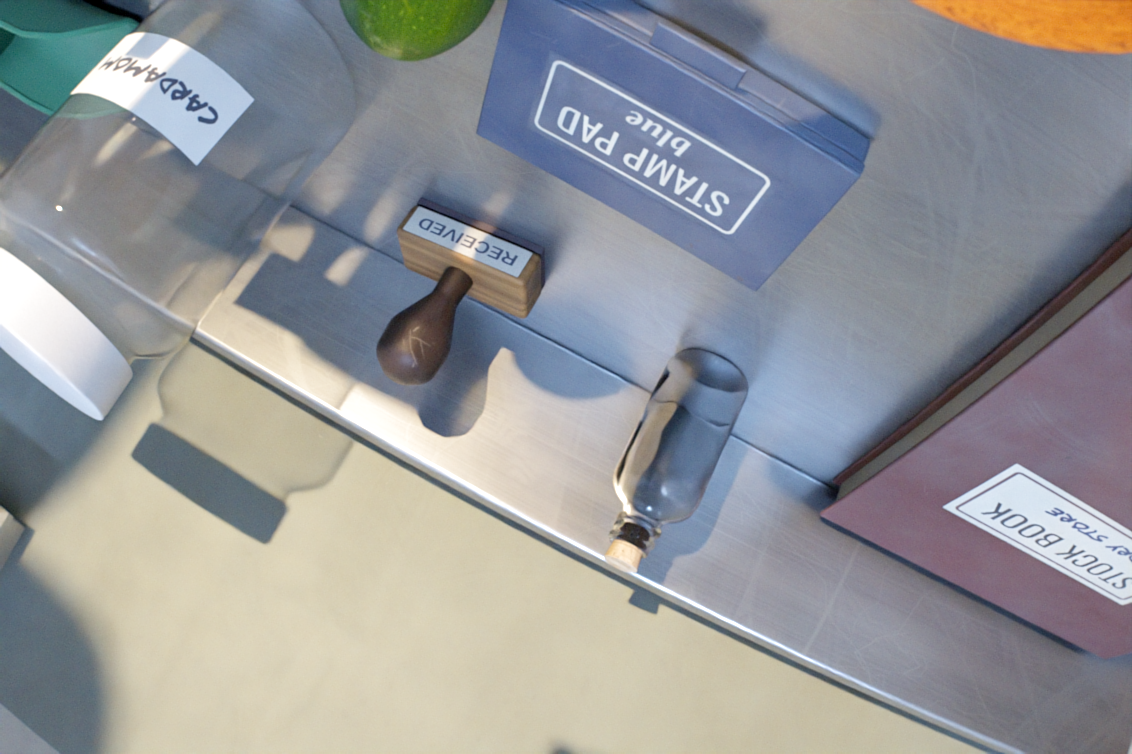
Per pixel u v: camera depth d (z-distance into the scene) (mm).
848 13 209
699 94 239
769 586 412
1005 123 210
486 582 425
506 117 288
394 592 416
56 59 404
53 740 354
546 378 440
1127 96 179
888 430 368
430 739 389
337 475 436
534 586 427
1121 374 232
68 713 361
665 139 261
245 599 403
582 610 426
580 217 348
